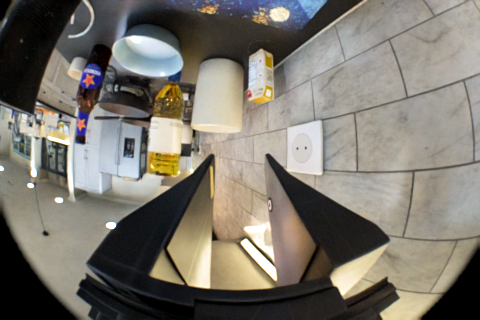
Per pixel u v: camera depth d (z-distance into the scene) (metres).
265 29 0.260
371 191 0.144
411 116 0.112
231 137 0.646
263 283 0.218
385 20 0.134
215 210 0.785
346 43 0.200
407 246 0.073
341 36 0.208
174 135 0.350
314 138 0.239
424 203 0.077
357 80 0.184
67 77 1.052
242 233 0.448
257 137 0.439
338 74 0.215
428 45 0.085
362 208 0.148
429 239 0.052
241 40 0.293
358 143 0.176
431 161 0.083
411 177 0.102
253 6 0.205
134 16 0.198
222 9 0.211
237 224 0.494
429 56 0.087
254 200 0.409
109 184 2.624
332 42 0.226
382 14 0.136
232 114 0.339
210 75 0.345
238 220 0.490
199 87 0.351
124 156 2.458
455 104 0.061
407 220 0.090
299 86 0.301
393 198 0.115
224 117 0.328
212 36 0.280
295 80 0.313
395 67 0.131
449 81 0.067
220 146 0.792
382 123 0.147
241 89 0.376
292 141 0.288
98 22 0.181
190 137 1.287
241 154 0.530
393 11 0.119
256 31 0.266
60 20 0.064
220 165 0.760
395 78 0.132
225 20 0.239
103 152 2.270
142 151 2.822
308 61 0.280
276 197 0.068
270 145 0.374
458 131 0.057
